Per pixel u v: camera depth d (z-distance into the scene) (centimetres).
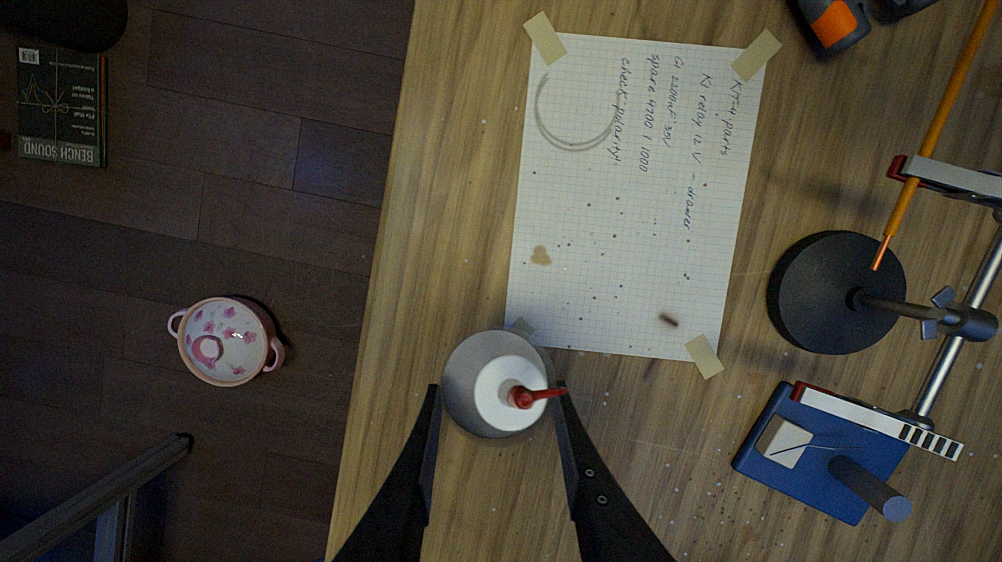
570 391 28.3
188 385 115.1
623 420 28.5
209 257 110.1
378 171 105.7
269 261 109.7
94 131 104.0
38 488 120.9
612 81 25.5
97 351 114.7
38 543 78.8
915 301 26.8
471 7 25.3
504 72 25.8
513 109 26.0
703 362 27.6
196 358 98.0
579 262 27.1
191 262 110.5
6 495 121.5
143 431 117.4
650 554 9.7
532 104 25.9
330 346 112.2
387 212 27.1
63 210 109.8
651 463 28.8
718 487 28.9
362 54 102.1
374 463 29.5
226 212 108.5
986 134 25.3
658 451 28.7
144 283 111.7
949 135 25.4
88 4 93.3
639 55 25.3
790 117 25.6
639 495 29.2
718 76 25.3
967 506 28.5
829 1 22.2
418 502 11.7
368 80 102.9
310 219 107.9
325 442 116.0
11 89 106.1
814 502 27.9
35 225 110.6
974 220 26.0
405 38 101.3
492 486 29.4
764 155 25.9
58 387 116.5
